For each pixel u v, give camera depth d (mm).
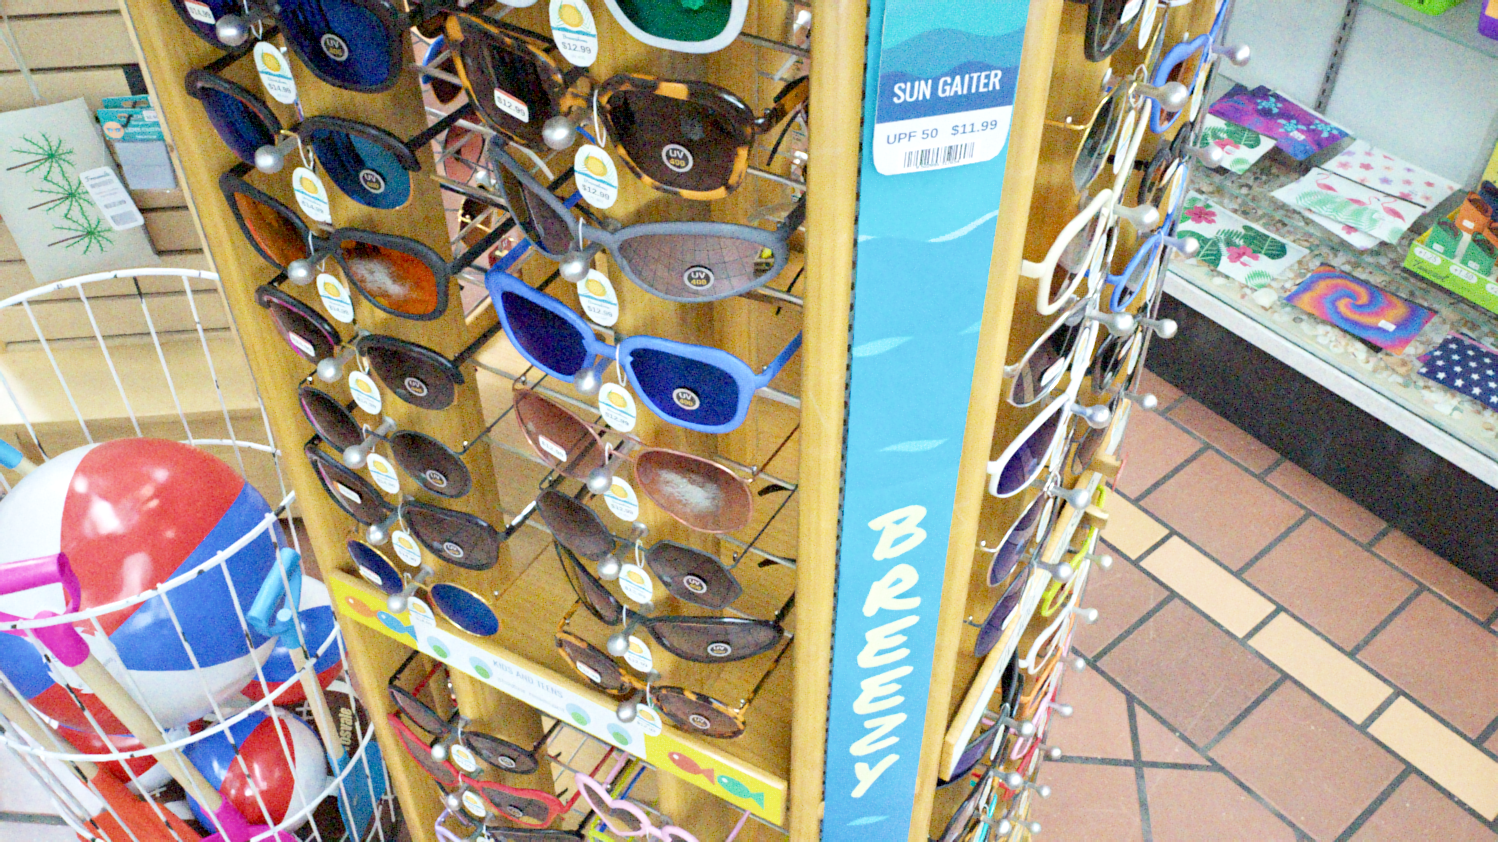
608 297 596
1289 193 2327
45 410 2093
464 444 746
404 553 834
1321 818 1938
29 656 1439
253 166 716
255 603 1389
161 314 2159
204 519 1495
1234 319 2347
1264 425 2421
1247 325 2331
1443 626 2166
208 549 1485
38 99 1891
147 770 1703
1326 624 2170
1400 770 1990
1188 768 1996
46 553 1432
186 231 2058
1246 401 2427
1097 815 1943
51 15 1822
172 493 1489
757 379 594
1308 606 2195
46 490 1474
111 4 1808
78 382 2135
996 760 975
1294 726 2042
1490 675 2101
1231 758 2005
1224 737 2031
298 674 1490
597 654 795
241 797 1670
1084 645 2146
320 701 1566
